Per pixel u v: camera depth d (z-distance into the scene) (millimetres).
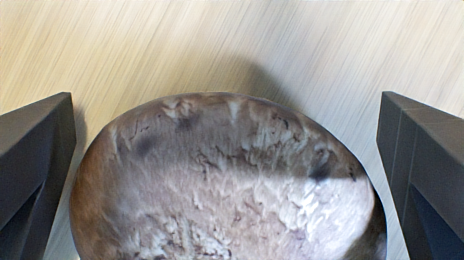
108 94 158
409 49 156
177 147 124
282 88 157
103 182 127
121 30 157
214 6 156
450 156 112
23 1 157
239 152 124
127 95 158
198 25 157
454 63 155
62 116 139
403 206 135
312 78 156
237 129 125
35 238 129
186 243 124
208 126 125
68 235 159
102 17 157
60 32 158
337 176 126
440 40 155
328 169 126
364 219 128
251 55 157
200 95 128
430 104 156
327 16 156
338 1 156
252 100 128
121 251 126
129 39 157
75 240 136
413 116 129
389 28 156
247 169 124
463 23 155
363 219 128
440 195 117
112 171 126
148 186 124
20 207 128
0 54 158
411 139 128
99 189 127
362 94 156
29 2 157
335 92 156
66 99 141
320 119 157
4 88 158
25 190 122
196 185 123
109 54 157
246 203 123
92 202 128
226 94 129
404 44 156
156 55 157
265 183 124
